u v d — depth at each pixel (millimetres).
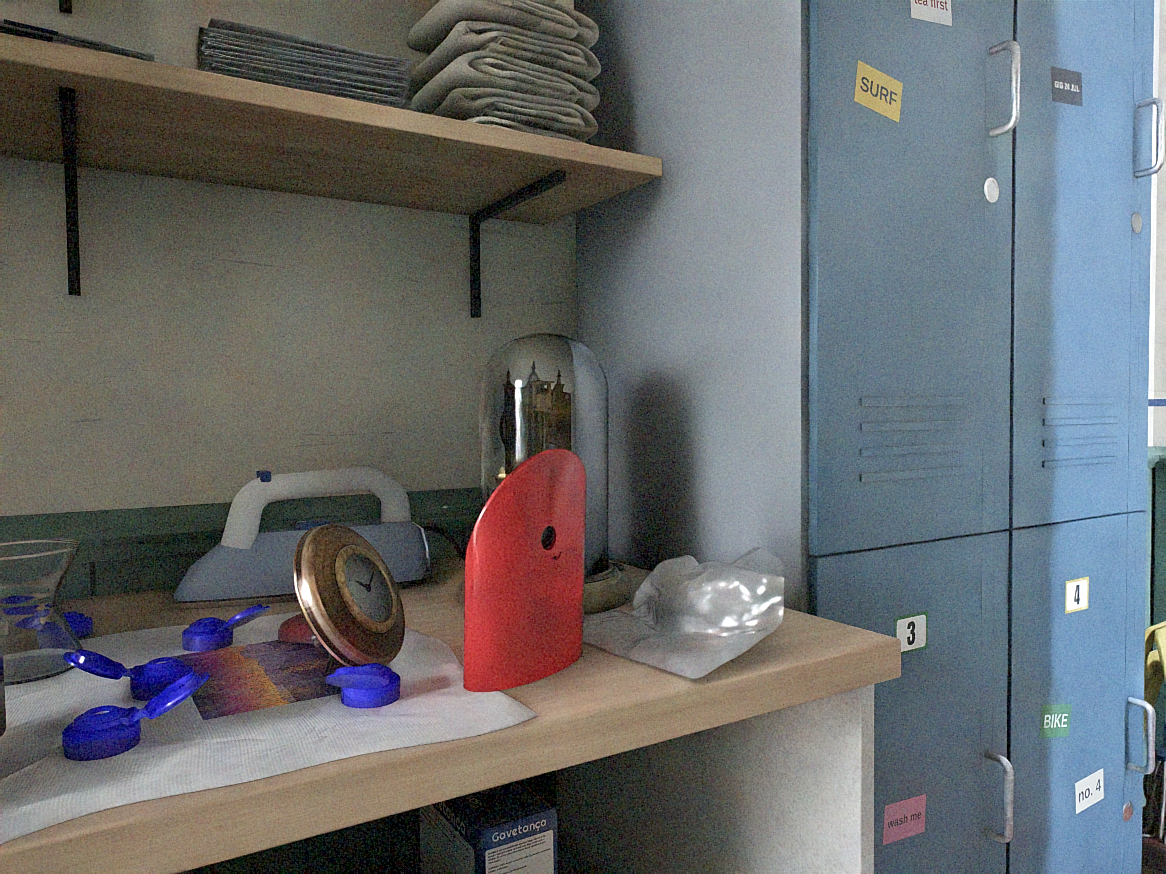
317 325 1085
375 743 518
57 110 766
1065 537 1121
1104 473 1170
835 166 868
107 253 958
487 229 1209
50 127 811
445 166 952
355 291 1110
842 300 879
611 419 1182
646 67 1087
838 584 887
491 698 598
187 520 994
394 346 1140
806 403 874
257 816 458
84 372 949
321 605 614
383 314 1131
